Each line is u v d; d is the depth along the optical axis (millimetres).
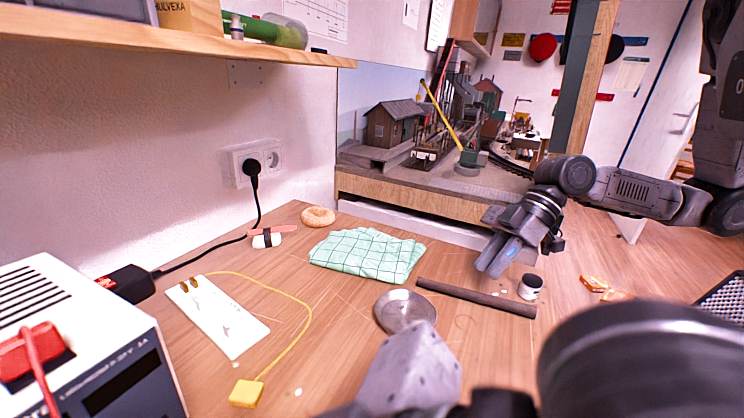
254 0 585
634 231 2410
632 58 2740
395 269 541
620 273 2043
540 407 98
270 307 464
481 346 425
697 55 2158
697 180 536
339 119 974
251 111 646
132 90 436
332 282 531
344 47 908
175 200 538
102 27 241
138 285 443
